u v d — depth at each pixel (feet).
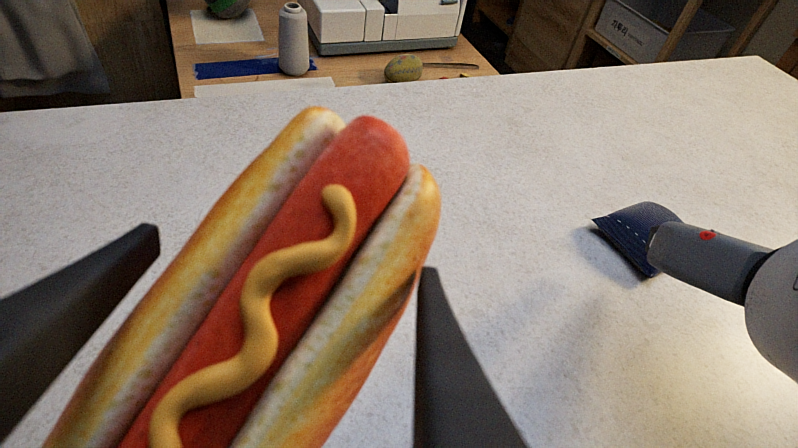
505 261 1.394
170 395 0.302
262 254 0.324
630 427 1.092
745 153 1.954
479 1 9.223
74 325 0.279
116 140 1.555
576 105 2.058
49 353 0.261
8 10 2.918
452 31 3.138
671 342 1.267
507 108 1.975
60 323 0.266
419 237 0.351
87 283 0.289
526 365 1.169
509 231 1.482
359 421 1.029
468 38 8.997
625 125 1.993
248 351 0.305
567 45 7.029
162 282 0.346
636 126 1.998
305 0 3.008
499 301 1.293
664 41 5.663
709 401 1.161
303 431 0.333
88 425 0.313
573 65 7.061
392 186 0.337
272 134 1.672
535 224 1.517
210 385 0.301
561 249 1.455
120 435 0.329
